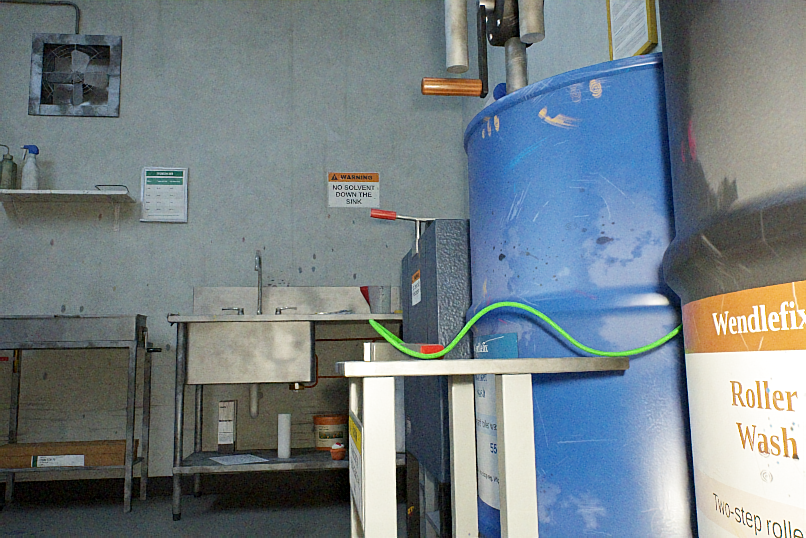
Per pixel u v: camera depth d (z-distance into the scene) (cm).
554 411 85.0
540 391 86.9
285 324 325.5
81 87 392.0
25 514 325.4
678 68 47.4
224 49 402.9
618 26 197.3
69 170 382.7
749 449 38.2
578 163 85.8
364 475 54.3
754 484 37.8
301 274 390.1
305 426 378.7
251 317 318.2
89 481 361.4
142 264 380.4
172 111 394.2
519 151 92.7
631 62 83.3
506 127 95.2
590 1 221.1
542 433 86.2
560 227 86.7
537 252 88.9
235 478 370.3
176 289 380.7
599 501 80.1
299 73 406.4
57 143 384.0
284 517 308.7
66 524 302.9
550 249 87.4
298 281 389.3
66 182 381.6
